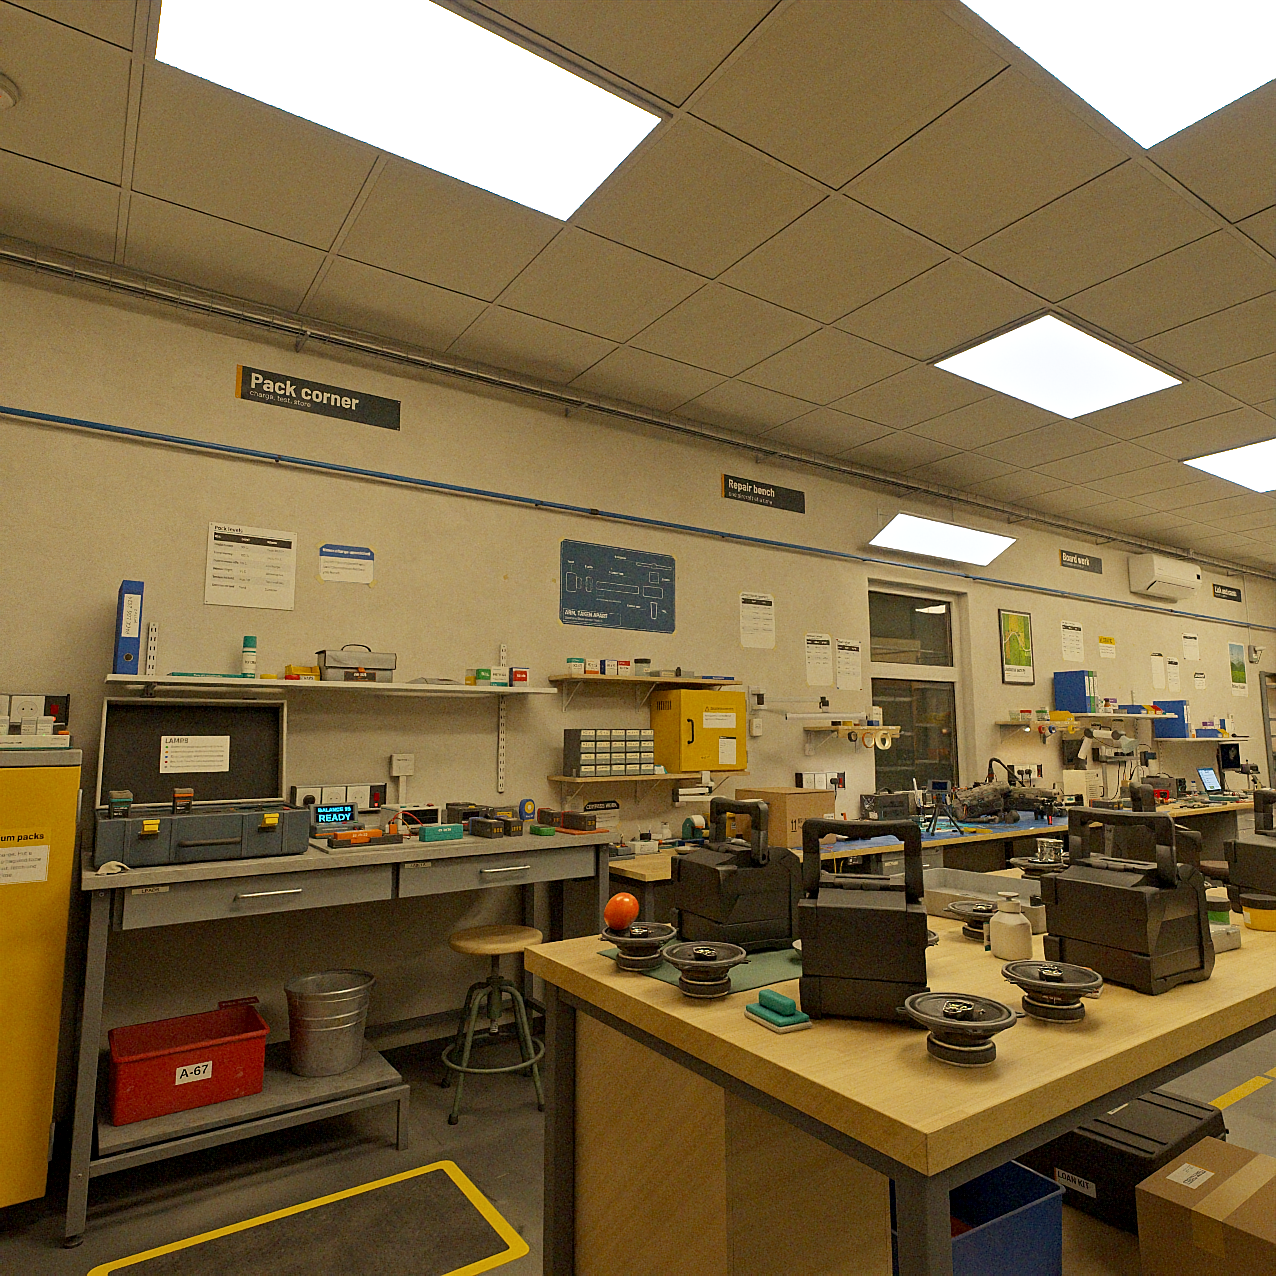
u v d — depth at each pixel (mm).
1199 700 7355
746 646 4415
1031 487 5593
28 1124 2131
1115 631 6647
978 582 5664
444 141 2306
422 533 3465
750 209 2626
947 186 2521
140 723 2703
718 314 3277
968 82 2123
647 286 3071
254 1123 2334
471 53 2010
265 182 2491
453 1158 2492
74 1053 2583
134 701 2664
